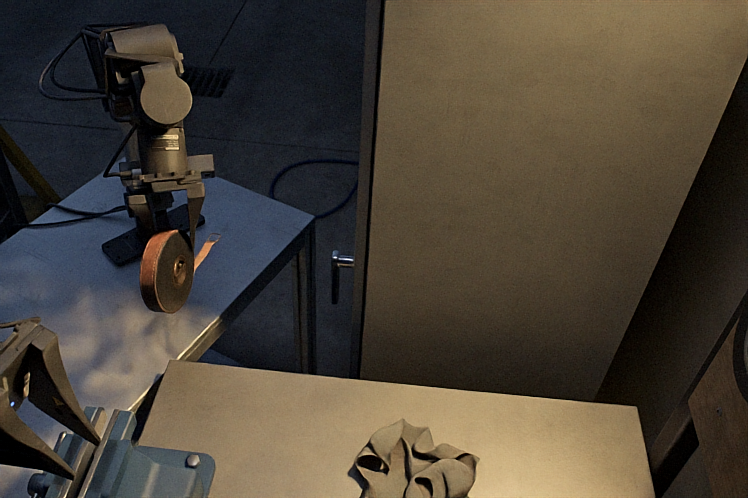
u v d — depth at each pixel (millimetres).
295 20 3945
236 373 1082
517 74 825
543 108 853
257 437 1001
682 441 933
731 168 1155
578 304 1082
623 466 1000
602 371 1189
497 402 1073
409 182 947
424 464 961
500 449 1011
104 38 875
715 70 799
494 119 870
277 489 942
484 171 925
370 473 959
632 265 1017
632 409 1077
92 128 3024
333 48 3715
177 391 1050
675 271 1354
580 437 1034
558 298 1076
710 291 1191
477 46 805
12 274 1262
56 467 576
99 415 868
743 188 1107
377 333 1166
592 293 1063
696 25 764
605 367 1181
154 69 760
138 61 801
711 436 763
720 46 778
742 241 1094
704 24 763
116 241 1331
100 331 1178
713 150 1232
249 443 992
